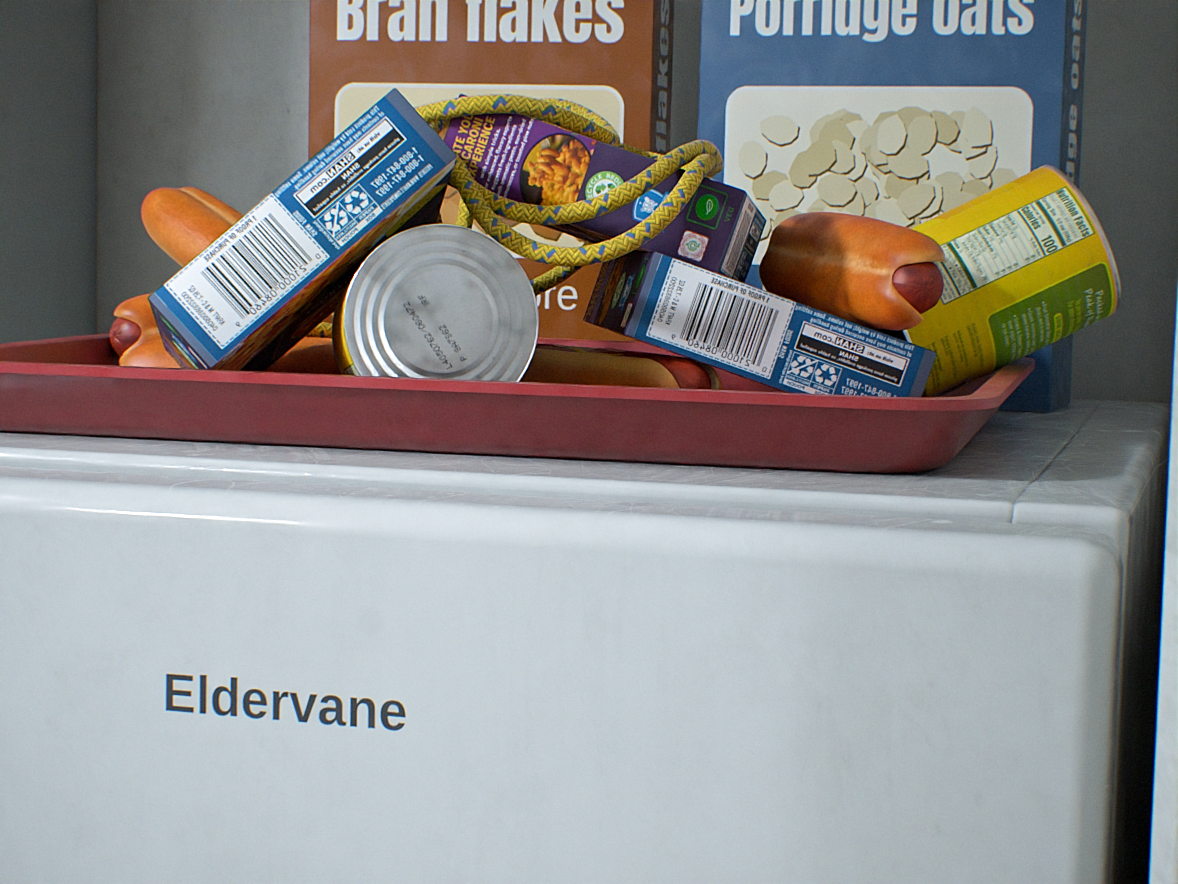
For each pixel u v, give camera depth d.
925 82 1.184
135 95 1.475
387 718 0.789
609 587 0.764
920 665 0.739
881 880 0.749
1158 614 1.150
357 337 0.907
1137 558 0.866
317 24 1.270
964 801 0.739
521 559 0.772
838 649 0.746
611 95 1.241
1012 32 1.167
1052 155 1.165
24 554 0.821
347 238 0.923
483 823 0.784
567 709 0.772
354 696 0.792
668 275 0.973
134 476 0.843
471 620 0.778
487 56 1.253
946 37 1.179
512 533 0.773
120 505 0.811
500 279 0.915
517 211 0.964
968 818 0.739
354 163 0.927
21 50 1.387
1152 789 1.197
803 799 0.753
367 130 0.929
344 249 0.923
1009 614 0.730
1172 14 1.302
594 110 1.244
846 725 0.747
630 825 0.770
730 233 0.979
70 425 0.939
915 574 0.737
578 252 0.948
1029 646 0.729
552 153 0.989
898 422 0.854
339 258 0.923
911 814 0.744
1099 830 0.734
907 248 0.970
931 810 0.742
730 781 0.759
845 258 1.004
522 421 0.889
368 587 0.787
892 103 1.191
